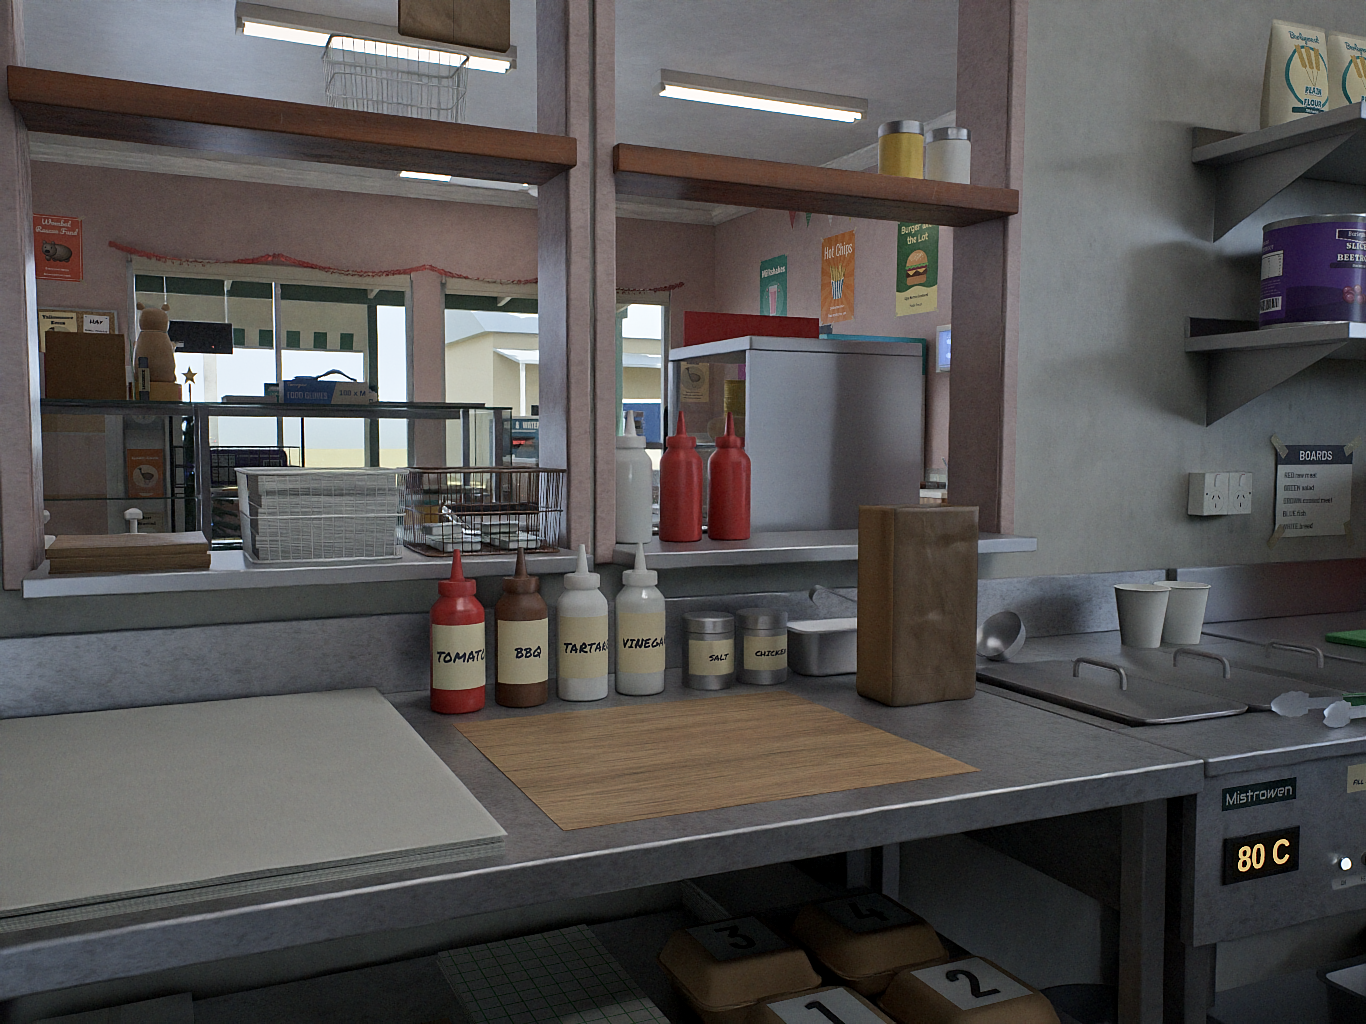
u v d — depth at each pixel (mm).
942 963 1294
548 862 880
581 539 1552
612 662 1571
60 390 3313
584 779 1083
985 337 1870
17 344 1266
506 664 1367
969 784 1076
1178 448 2015
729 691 1466
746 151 7512
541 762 1139
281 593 1405
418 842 870
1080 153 1883
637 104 6476
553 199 1567
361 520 1406
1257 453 2097
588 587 1403
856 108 6338
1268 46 1877
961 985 1242
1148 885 1190
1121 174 1922
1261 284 1935
